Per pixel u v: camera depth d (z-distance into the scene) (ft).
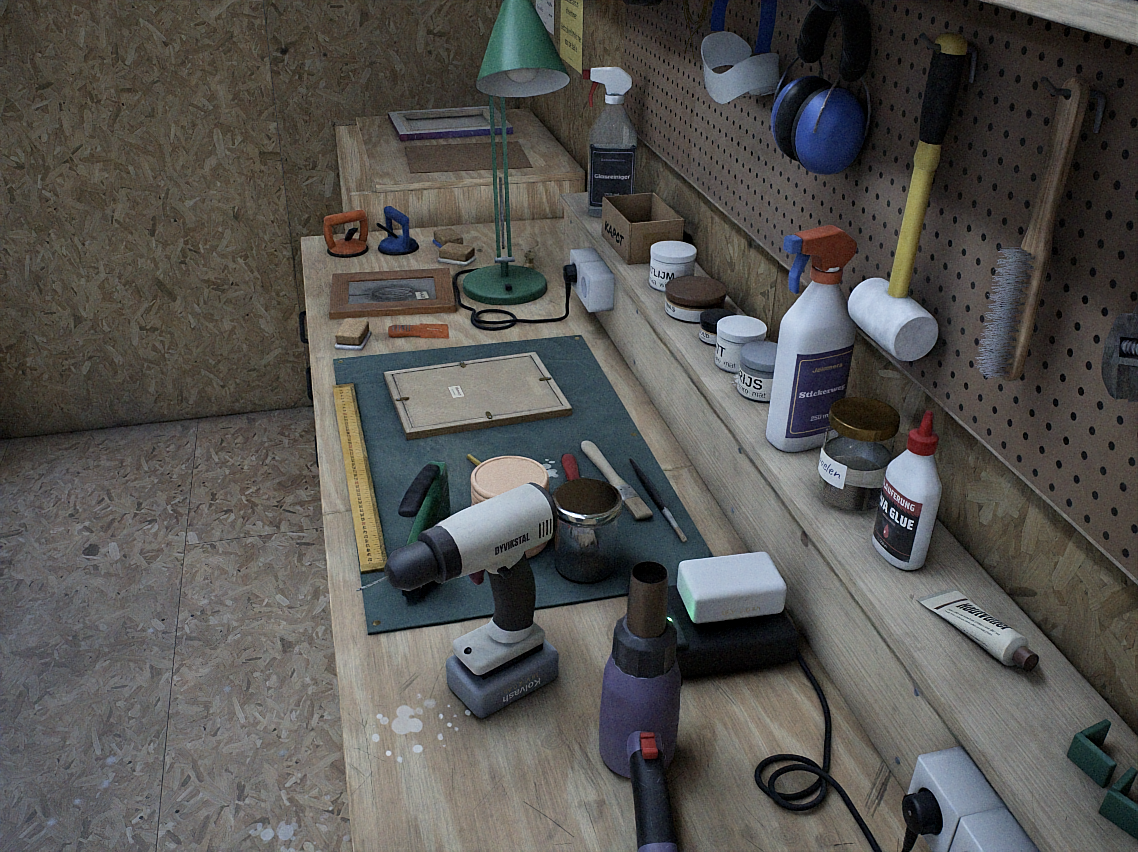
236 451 10.565
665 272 5.466
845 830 3.223
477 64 9.966
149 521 9.503
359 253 7.325
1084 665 3.098
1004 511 3.411
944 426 3.701
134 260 10.096
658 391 5.431
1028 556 3.311
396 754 3.466
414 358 5.935
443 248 7.201
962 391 3.435
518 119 9.396
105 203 9.755
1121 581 2.907
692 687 3.756
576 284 6.274
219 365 10.871
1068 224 2.847
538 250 7.462
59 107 9.228
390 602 4.110
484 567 3.319
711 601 3.708
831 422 3.713
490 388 5.546
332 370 5.831
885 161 3.732
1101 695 3.036
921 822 2.852
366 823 3.223
